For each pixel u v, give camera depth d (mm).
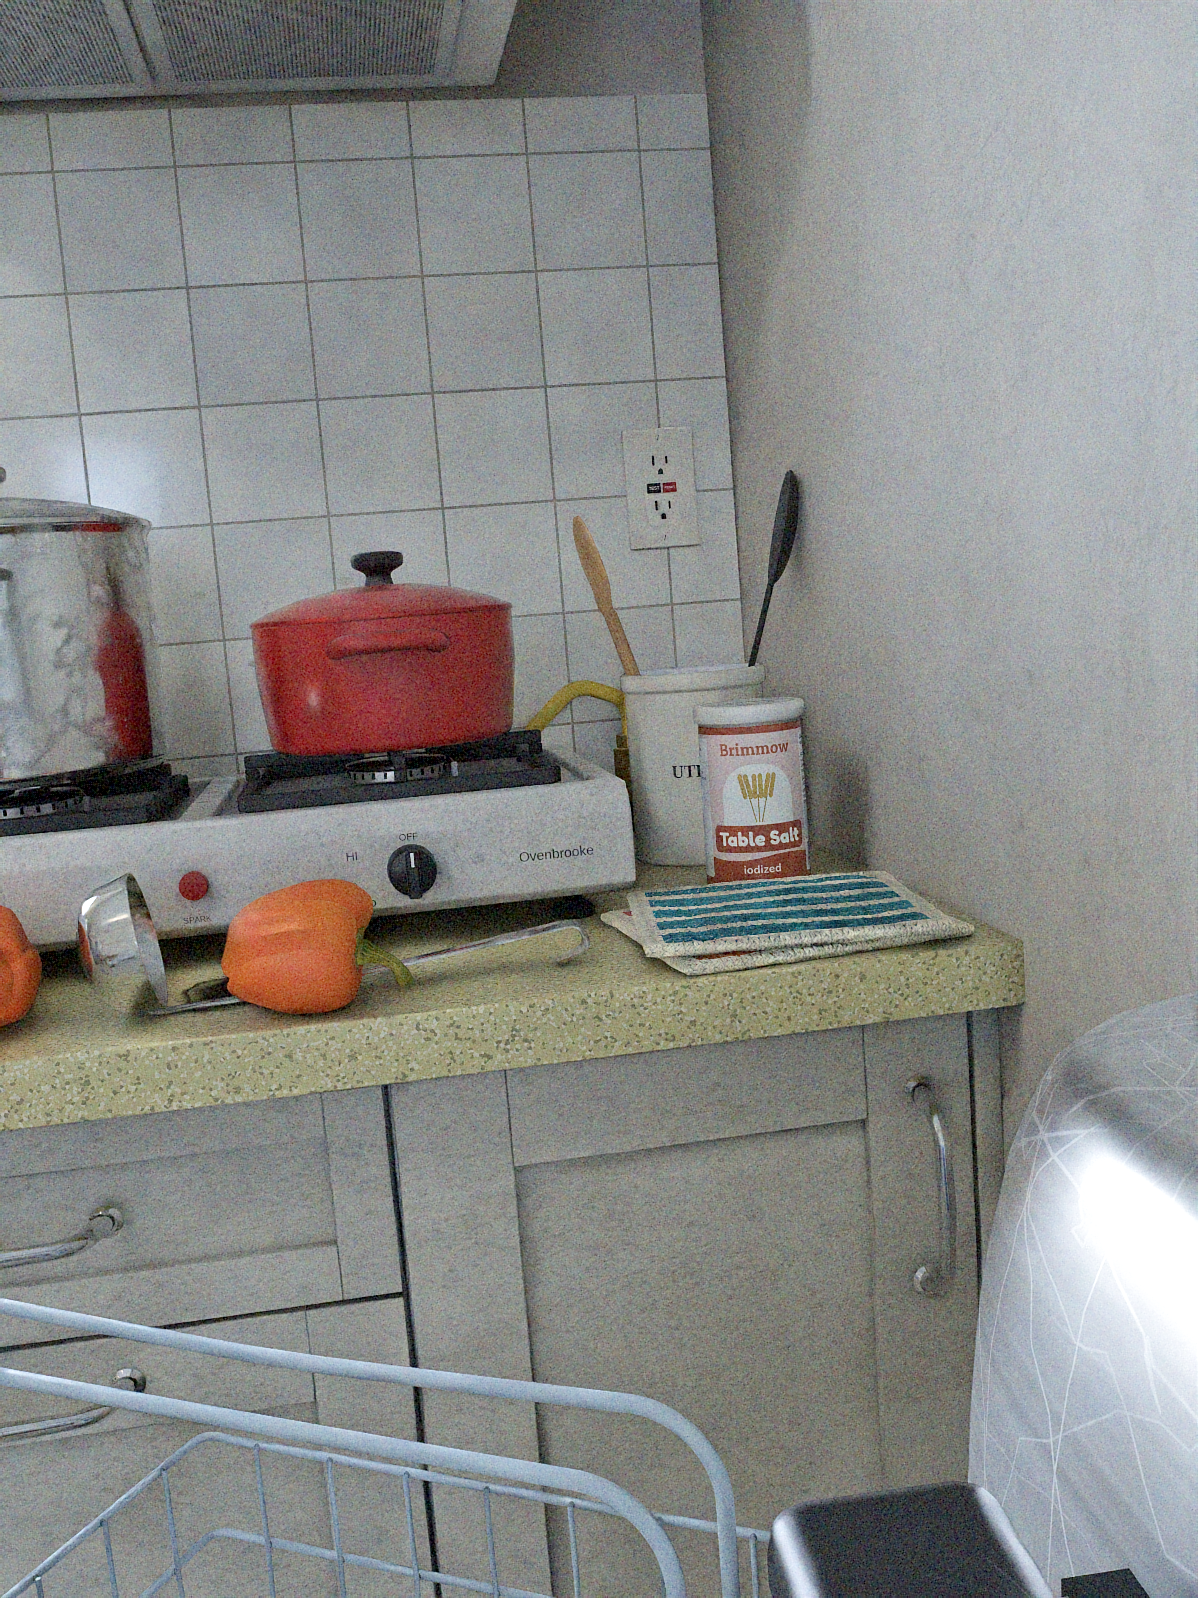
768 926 939
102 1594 917
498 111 1397
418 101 1384
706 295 1449
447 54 1286
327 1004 857
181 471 1387
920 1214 969
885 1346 976
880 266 1037
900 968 904
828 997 899
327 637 1080
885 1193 963
